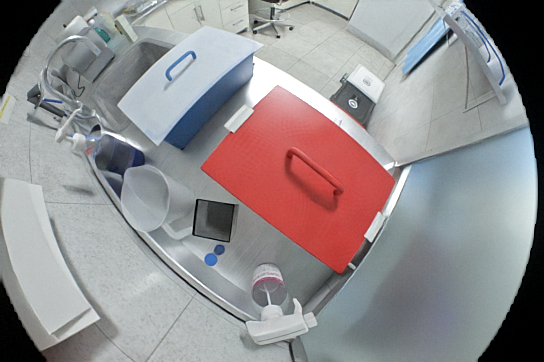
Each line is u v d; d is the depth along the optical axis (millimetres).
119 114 522
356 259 338
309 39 1459
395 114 632
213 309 282
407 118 491
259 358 206
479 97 107
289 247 387
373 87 913
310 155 295
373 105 890
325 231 284
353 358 142
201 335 195
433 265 144
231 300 302
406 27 817
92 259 155
